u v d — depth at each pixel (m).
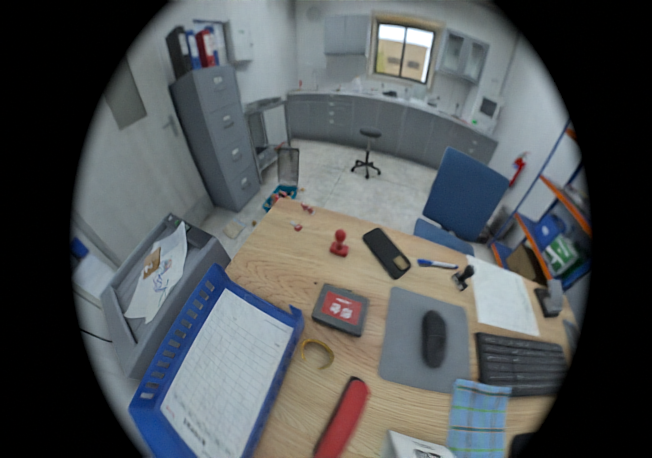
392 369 0.259
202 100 0.884
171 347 0.219
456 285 0.368
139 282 0.314
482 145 1.871
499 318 0.296
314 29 1.997
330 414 0.217
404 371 0.255
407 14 1.430
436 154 2.353
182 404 0.183
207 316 0.302
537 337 0.239
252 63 1.642
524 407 0.155
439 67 1.634
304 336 0.302
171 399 0.182
